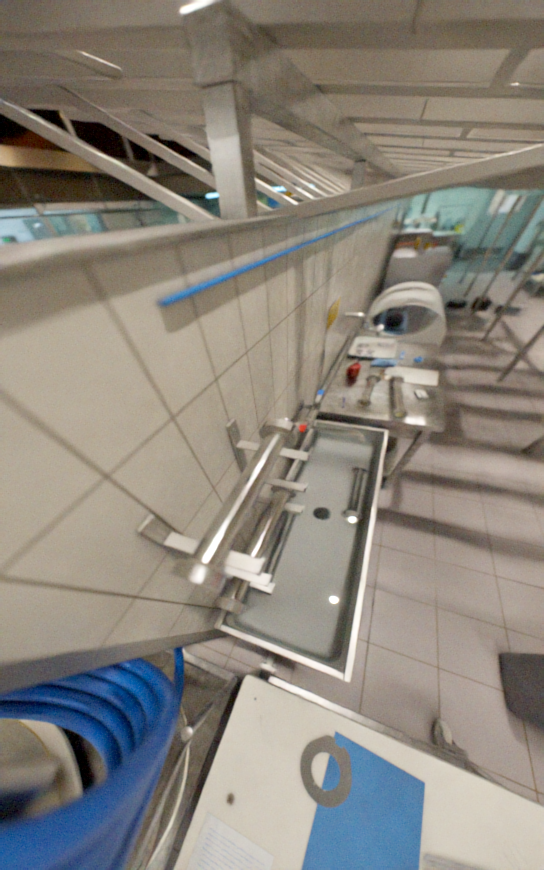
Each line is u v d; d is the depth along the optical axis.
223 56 0.322
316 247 0.682
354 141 0.868
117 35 0.402
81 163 5.564
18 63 0.632
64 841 0.167
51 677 0.281
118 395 0.256
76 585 0.278
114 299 0.224
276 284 0.521
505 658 1.192
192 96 0.817
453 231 8.168
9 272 0.153
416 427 1.324
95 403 0.236
